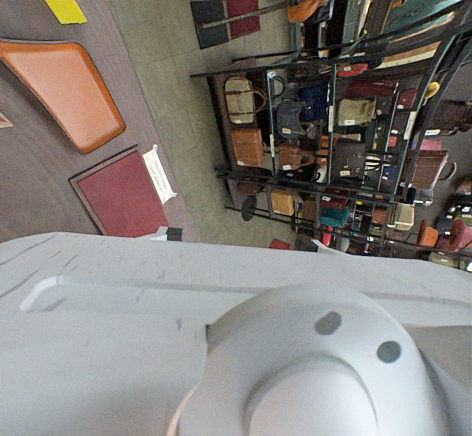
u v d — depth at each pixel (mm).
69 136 464
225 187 2580
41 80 423
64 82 446
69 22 436
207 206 2386
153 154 643
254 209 3218
